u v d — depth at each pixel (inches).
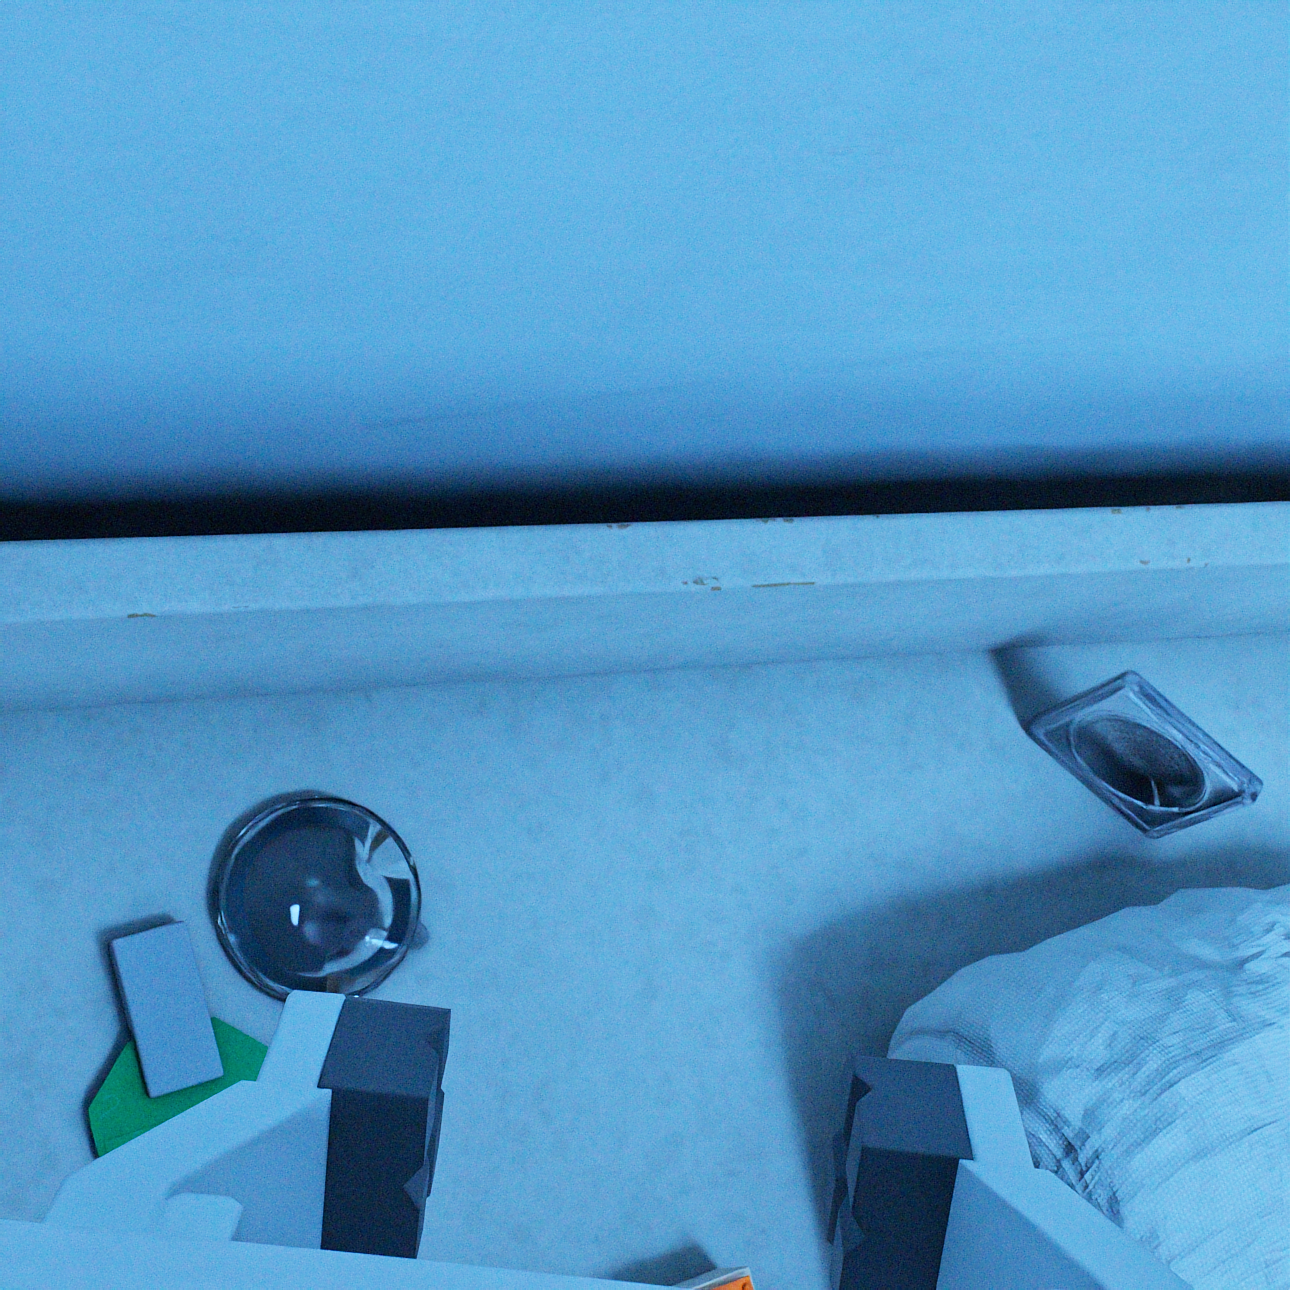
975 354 20.35
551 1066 21.03
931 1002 21.08
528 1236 20.46
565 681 22.30
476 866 21.33
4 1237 5.49
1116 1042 19.88
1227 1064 19.98
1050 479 24.88
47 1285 5.31
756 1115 21.71
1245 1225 19.17
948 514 20.97
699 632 21.29
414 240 15.96
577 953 21.47
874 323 19.13
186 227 15.18
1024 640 24.16
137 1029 19.35
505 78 13.87
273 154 14.36
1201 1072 19.78
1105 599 22.80
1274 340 21.41
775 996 22.18
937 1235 7.00
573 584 19.14
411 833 21.17
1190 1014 20.35
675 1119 21.36
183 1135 6.47
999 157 16.24
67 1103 19.21
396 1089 6.89
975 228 17.46
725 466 22.42
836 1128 22.01
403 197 15.26
